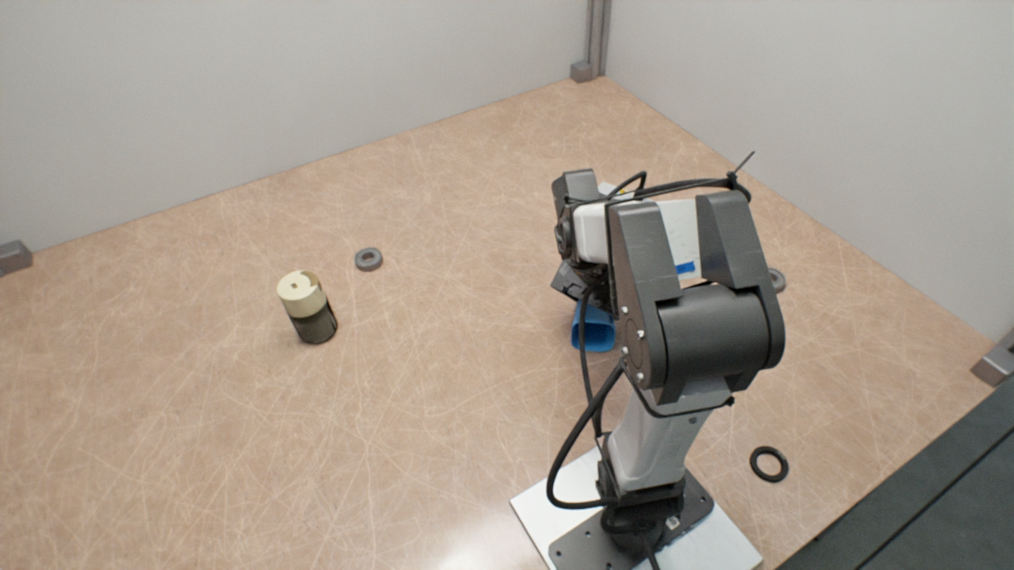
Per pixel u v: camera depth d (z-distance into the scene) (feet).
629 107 4.271
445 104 4.121
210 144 3.423
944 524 4.562
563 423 2.511
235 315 2.950
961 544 4.459
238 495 2.312
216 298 3.031
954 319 2.878
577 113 4.223
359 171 3.773
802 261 3.165
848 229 3.224
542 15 4.083
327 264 3.193
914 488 4.760
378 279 3.110
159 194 3.450
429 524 2.224
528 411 2.553
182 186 3.492
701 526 2.176
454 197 3.578
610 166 3.778
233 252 3.266
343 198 3.584
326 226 3.408
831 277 3.081
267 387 2.654
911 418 2.509
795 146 3.305
